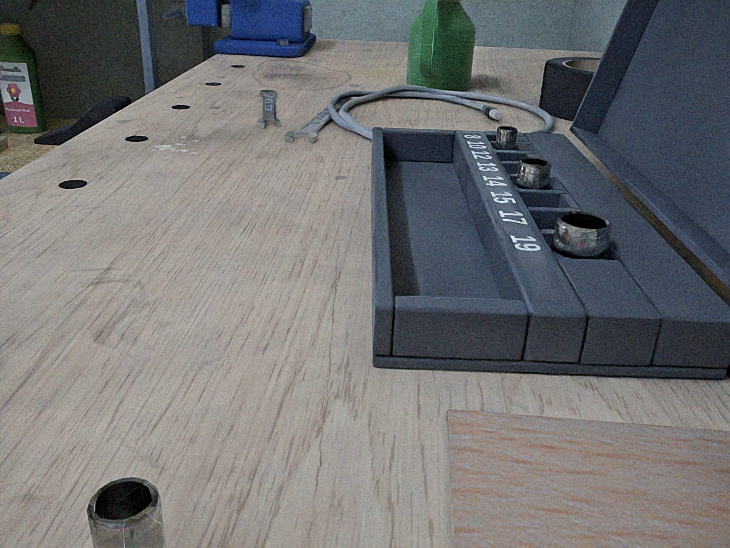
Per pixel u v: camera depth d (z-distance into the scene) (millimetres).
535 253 333
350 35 1673
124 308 332
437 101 769
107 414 261
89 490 226
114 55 1739
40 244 394
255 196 477
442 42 786
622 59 514
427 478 236
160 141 589
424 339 287
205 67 901
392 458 245
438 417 266
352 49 1082
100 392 273
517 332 285
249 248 400
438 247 396
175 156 552
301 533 213
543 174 419
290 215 448
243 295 348
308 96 768
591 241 329
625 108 501
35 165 519
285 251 398
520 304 287
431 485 233
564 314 282
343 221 442
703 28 425
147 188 483
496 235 357
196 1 1011
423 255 385
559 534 212
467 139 515
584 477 234
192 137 603
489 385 286
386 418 264
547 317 282
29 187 477
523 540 209
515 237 350
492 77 911
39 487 226
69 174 504
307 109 712
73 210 442
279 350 304
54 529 211
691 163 396
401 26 1655
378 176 431
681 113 422
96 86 1777
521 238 349
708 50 412
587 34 1457
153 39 1340
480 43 1658
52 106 1809
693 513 221
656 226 454
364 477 236
